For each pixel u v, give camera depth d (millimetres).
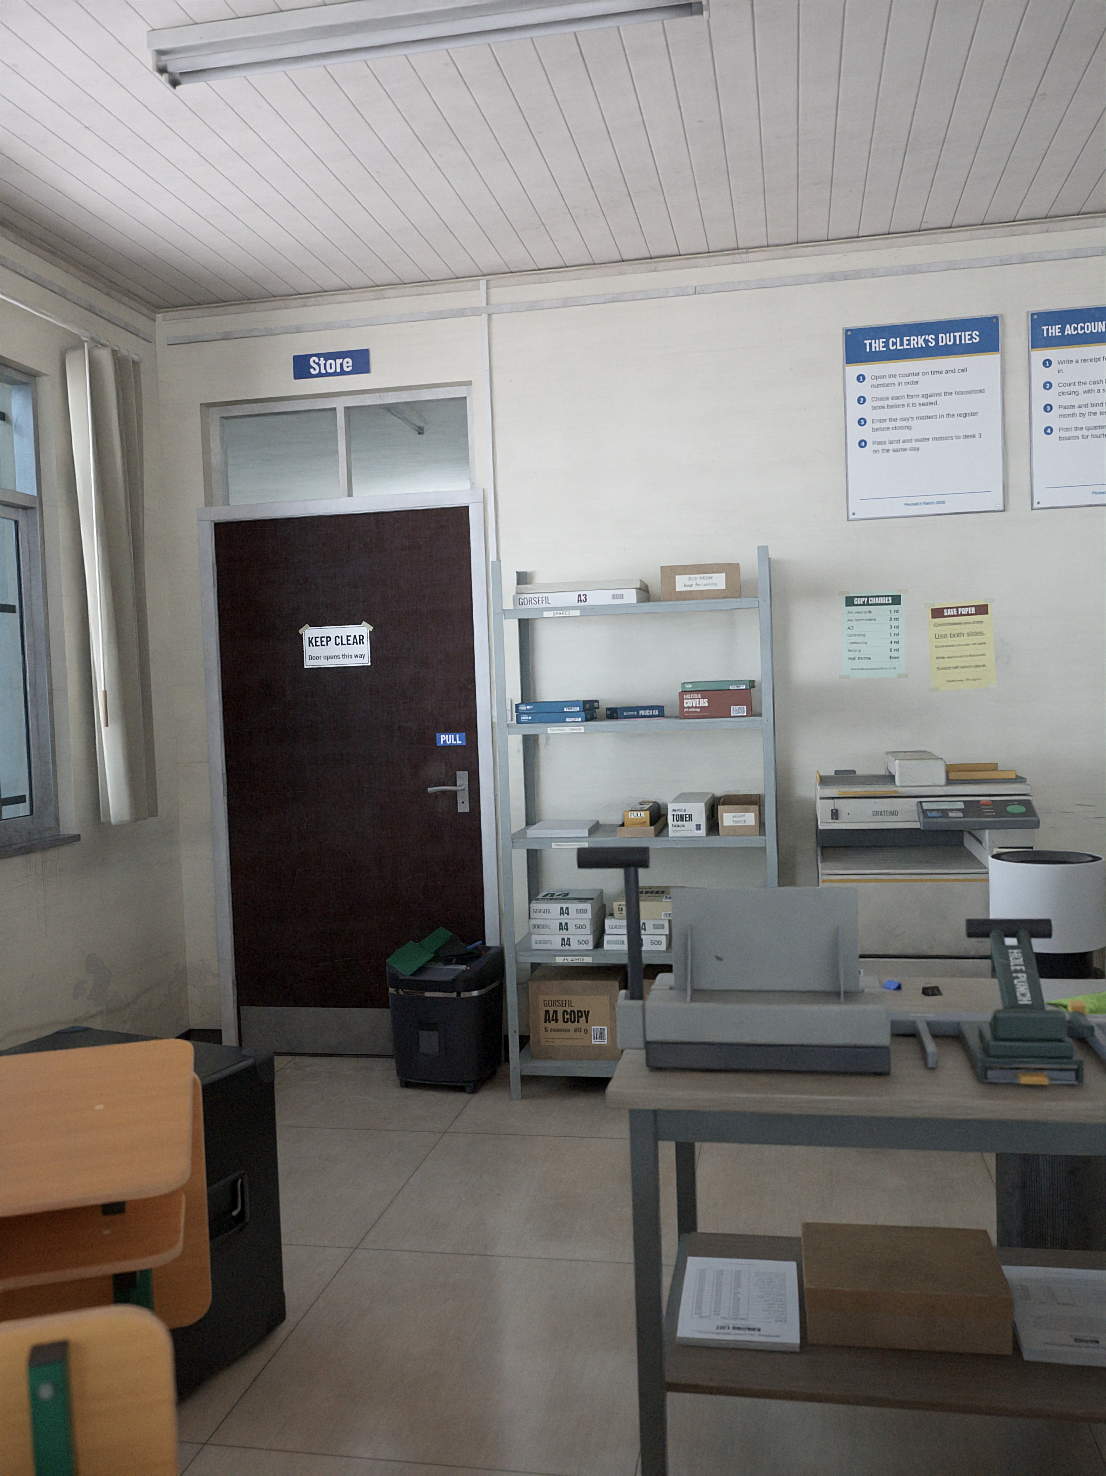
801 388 4241
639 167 3536
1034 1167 2683
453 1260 2981
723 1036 1940
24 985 3787
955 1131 1819
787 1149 3609
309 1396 2424
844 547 4240
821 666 4274
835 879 3613
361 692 4600
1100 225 4029
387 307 4505
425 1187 3426
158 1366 1037
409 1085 4321
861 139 3404
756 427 4276
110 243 3975
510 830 4080
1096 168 3659
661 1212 3210
